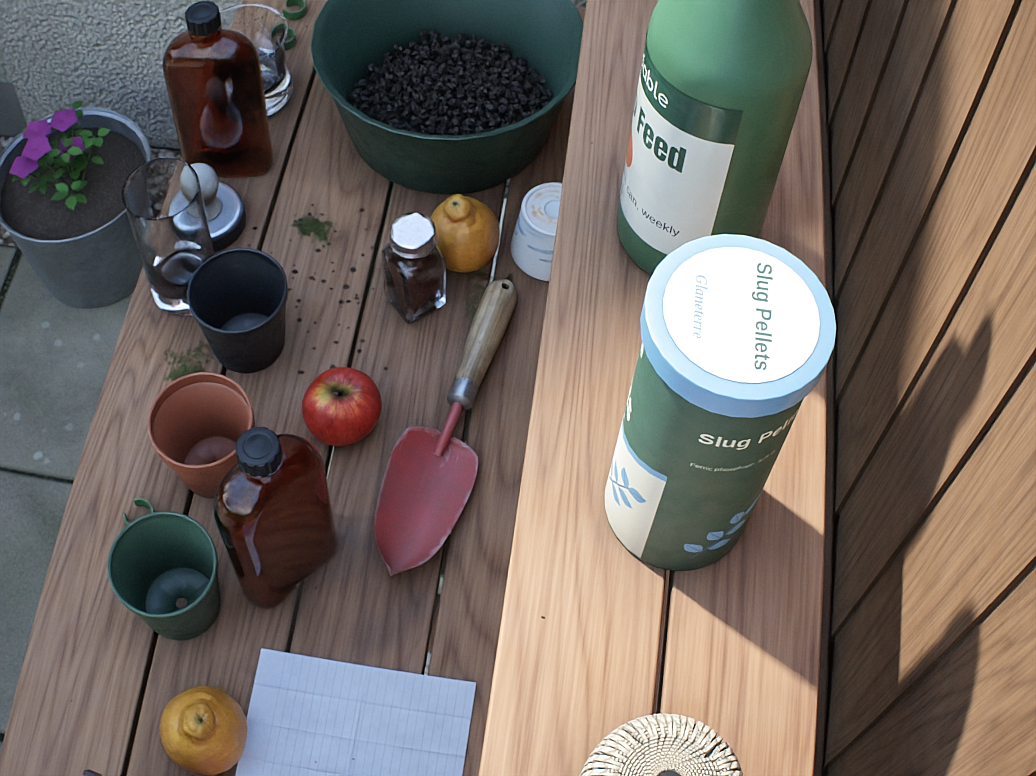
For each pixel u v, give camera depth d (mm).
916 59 853
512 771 599
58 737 978
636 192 707
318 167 1291
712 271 533
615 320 735
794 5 595
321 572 1066
